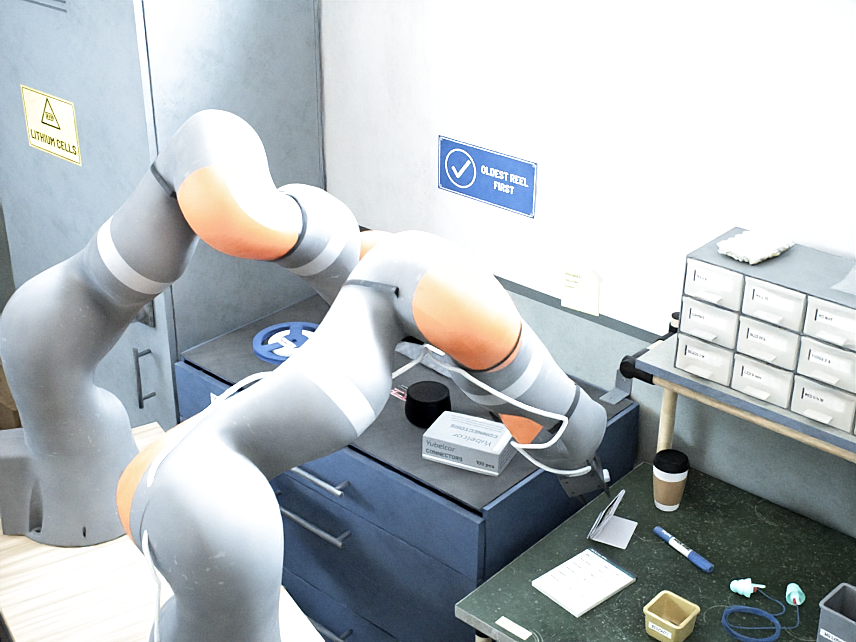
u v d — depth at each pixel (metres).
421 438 2.270
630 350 2.388
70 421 1.947
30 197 2.793
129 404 2.811
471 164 2.501
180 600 1.461
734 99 2.054
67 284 1.915
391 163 2.663
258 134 2.613
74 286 1.917
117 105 2.430
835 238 2.016
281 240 1.760
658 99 2.153
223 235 1.694
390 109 2.609
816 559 2.109
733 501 2.259
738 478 2.316
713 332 1.999
